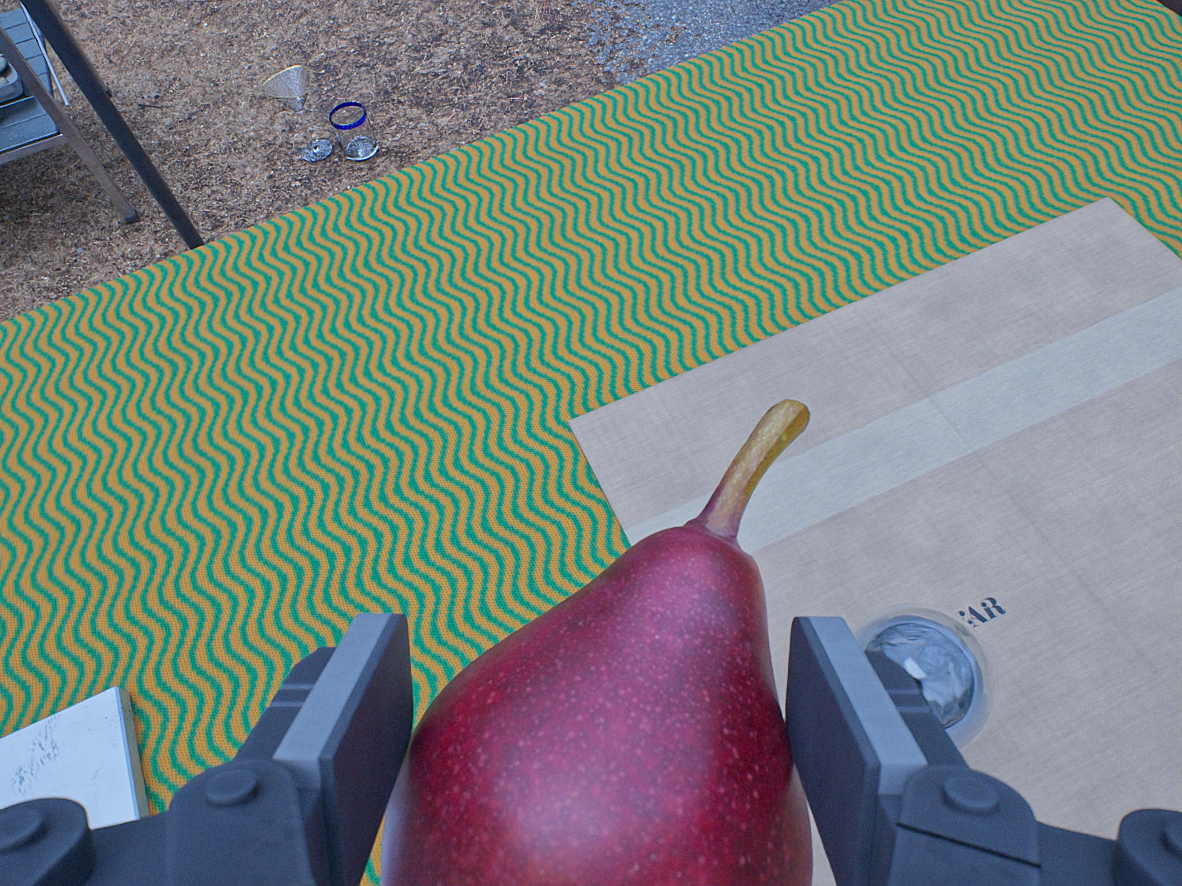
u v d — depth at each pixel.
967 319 0.600
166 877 0.076
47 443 0.621
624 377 0.605
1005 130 0.700
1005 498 0.527
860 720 0.100
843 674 0.110
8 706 0.518
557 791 0.109
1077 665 0.471
